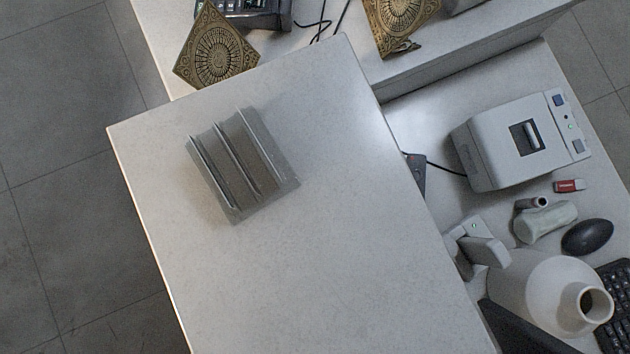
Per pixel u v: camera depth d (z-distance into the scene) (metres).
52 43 1.608
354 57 0.464
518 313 0.690
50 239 1.506
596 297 0.616
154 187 0.440
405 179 0.446
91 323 1.469
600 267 0.784
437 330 0.425
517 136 0.694
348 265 0.432
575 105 0.837
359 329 0.424
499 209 0.805
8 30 1.611
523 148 0.691
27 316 1.469
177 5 0.681
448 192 0.808
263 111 0.453
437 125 0.826
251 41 0.675
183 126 0.449
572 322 0.625
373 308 0.427
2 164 1.541
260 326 0.422
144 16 0.677
